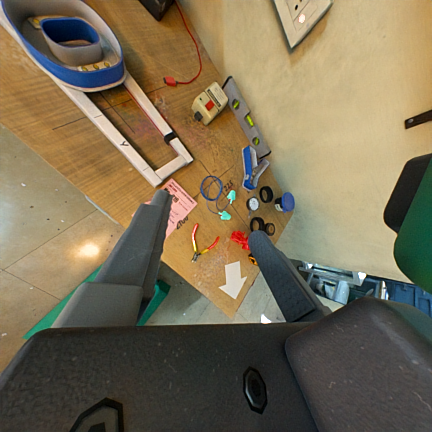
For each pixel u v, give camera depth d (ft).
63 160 0.916
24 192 2.395
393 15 0.872
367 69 1.058
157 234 0.179
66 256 2.640
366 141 1.325
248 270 1.783
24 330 2.341
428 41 0.862
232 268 1.638
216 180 1.555
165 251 1.242
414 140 1.151
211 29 1.454
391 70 1.001
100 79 0.920
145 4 1.192
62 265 2.607
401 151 1.235
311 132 1.537
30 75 0.852
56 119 0.905
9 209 2.303
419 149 1.167
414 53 0.912
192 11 1.447
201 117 1.416
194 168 1.425
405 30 0.880
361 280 5.106
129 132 1.125
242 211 1.764
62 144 0.916
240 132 1.795
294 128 1.609
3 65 0.799
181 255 1.319
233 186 1.698
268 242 0.374
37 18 0.803
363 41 0.991
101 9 1.055
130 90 1.085
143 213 0.194
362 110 1.210
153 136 1.223
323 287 6.921
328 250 2.623
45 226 2.510
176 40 1.370
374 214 1.717
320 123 1.439
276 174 2.177
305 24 1.017
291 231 2.898
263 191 1.999
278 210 2.102
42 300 2.460
